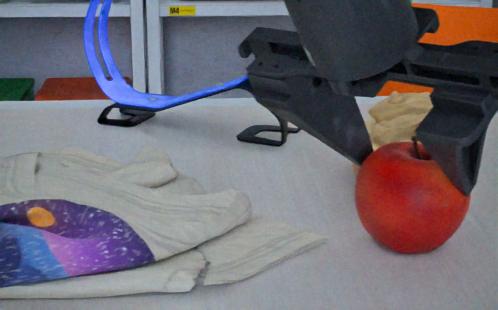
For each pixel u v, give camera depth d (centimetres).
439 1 269.3
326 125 52.7
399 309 46.1
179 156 69.0
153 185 57.5
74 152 65.4
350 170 66.1
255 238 53.3
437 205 49.9
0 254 45.0
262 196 61.1
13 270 45.0
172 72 312.4
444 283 48.9
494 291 48.1
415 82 46.5
